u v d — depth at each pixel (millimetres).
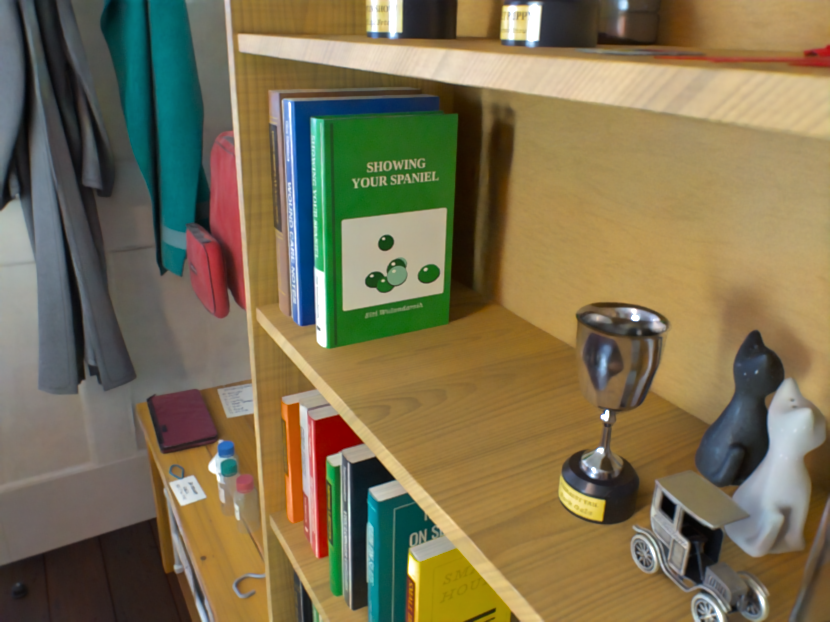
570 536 462
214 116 1758
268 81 743
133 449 1944
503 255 821
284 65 745
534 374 677
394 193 695
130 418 1910
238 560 1217
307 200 724
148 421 1630
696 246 580
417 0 604
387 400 624
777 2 487
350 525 742
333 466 737
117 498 1968
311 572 838
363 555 762
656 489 419
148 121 1577
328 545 859
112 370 1640
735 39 519
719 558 414
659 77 264
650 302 634
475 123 827
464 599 655
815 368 507
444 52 388
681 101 257
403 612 723
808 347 509
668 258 608
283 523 919
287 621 1018
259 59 731
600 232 675
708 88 247
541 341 749
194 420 1595
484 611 676
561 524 473
